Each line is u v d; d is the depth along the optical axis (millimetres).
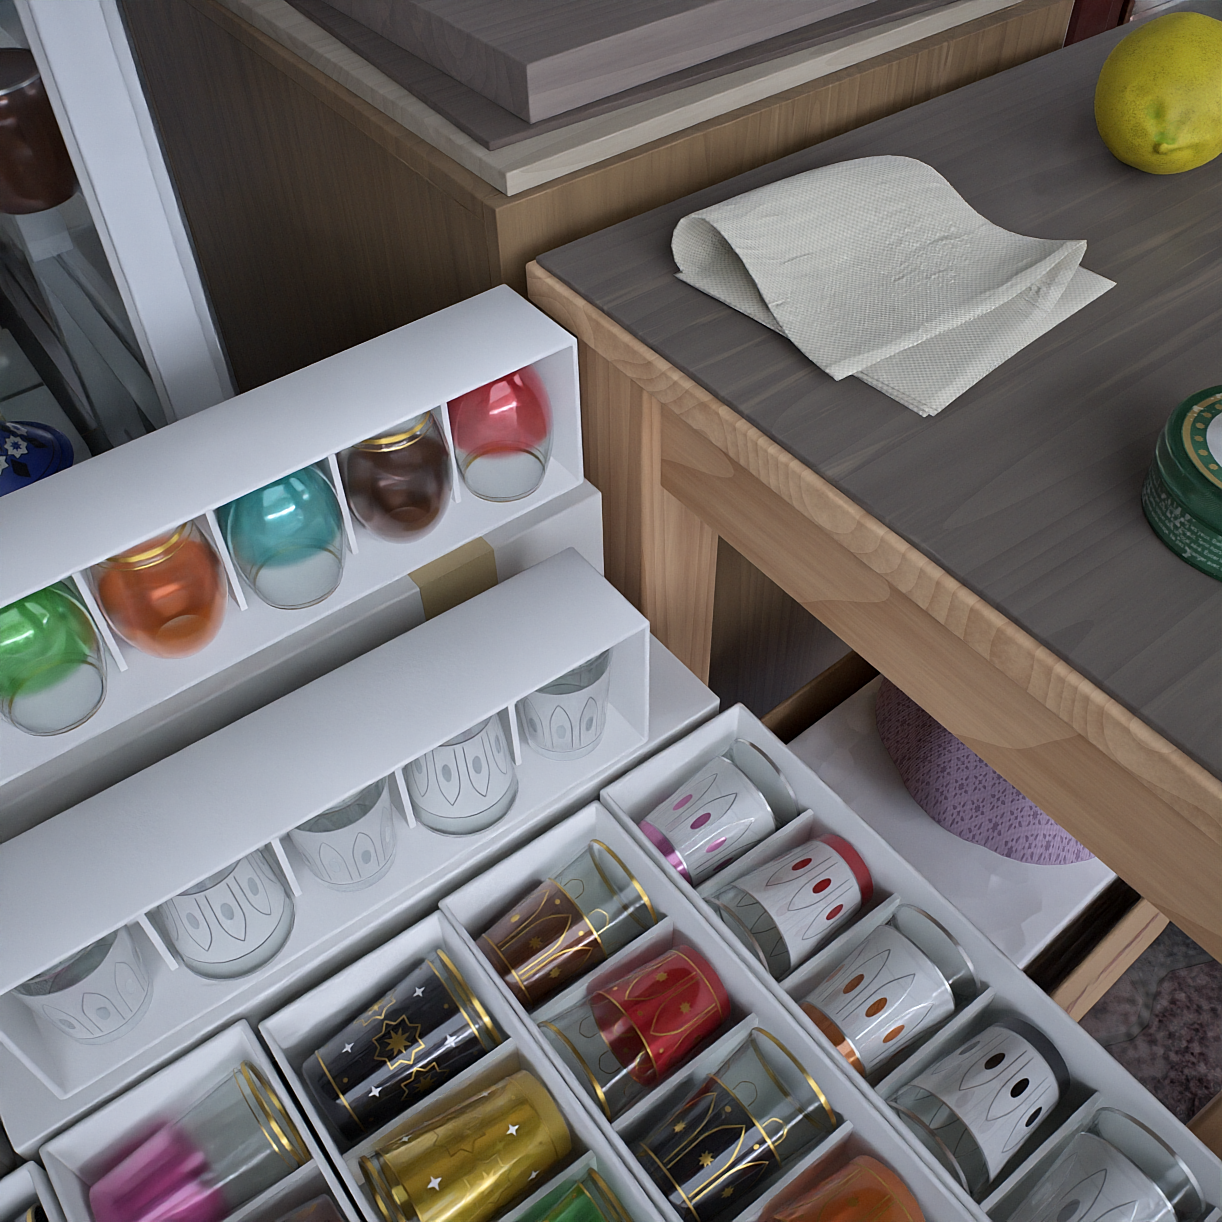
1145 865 438
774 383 485
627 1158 427
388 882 501
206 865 415
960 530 426
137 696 487
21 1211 439
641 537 632
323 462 507
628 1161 426
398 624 537
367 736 452
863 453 455
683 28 607
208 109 843
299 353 940
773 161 657
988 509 433
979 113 650
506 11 605
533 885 537
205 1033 462
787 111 640
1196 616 396
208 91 824
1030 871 770
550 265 548
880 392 481
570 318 545
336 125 667
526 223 576
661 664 585
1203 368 490
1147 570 411
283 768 442
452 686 468
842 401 477
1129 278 536
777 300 499
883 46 672
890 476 446
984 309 506
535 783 534
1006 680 455
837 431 464
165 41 851
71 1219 413
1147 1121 445
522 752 546
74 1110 440
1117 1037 967
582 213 594
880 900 539
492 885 513
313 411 481
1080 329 509
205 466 459
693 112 610
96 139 552
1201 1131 468
